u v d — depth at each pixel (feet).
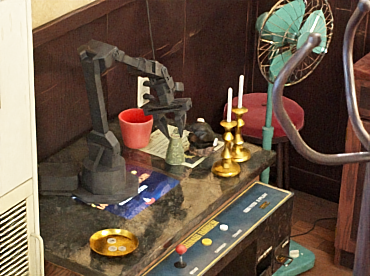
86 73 9.820
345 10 13.376
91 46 9.833
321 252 13.463
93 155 10.387
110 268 9.348
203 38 13.237
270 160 11.221
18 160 8.909
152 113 10.869
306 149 5.270
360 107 12.101
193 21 12.893
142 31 12.008
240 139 11.066
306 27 11.851
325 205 14.472
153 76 10.631
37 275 9.621
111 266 9.375
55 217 10.053
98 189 10.315
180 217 10.122
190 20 12.826
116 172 10.289
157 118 10.867
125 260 9.463
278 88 5.078
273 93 5.098
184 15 12.694
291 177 14.763
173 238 9.841
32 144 9.017
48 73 10.741
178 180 11.052
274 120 13.409
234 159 11.067
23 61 8.605
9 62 8.459
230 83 14.190
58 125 11.133
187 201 10.383
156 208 10.251
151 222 10.028
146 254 9.557
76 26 10.851
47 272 9.797
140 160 11.209
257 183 11.297
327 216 14.225
